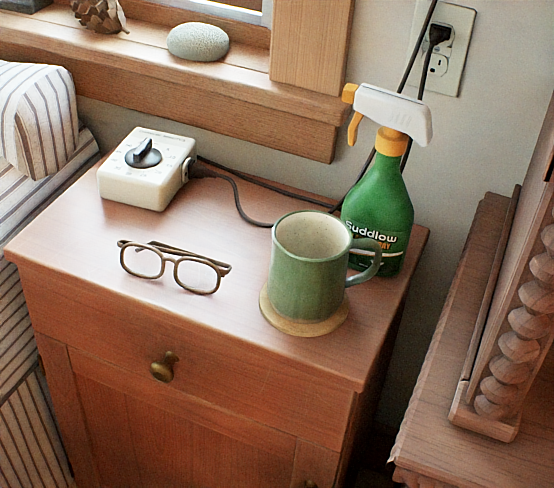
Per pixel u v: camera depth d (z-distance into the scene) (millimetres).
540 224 460
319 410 778
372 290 810
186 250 804
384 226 776
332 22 822
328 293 727
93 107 1081
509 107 819
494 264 736
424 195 942
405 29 812
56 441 1185
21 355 1042
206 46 919
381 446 1281
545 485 560
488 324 620
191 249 843
